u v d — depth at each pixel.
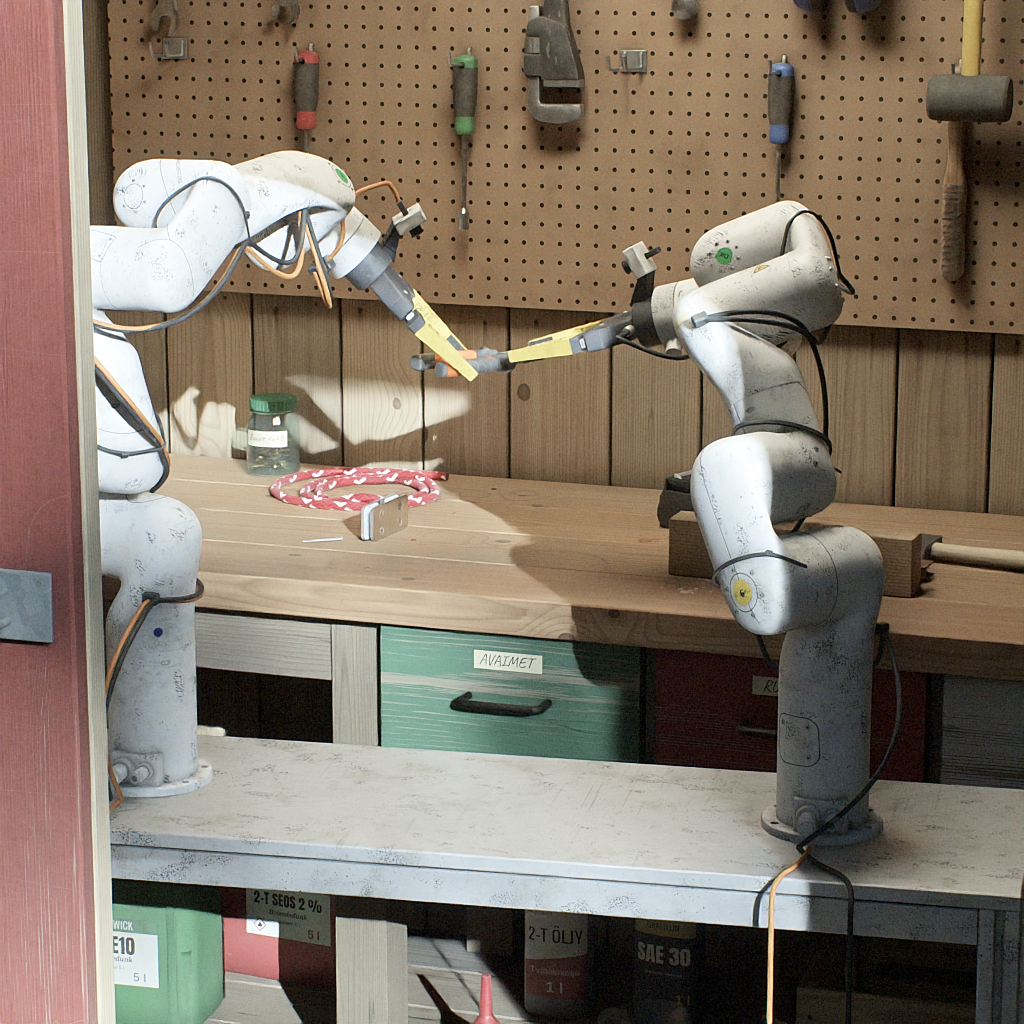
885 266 3.855
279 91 4.077
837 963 3.825
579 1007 3.937
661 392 4.015
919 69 3.786
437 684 3.553
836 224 3.864
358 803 3.149
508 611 3.479
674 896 2.956
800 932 4.116
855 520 3.858
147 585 3.127
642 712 3.485
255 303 4.182
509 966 4.123
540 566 3.624
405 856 3.007
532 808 3.132
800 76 3.838
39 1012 2.090
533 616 3.470
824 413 3.072
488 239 4.024
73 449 1.996
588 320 4.026
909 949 3.862
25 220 1.962
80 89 1.969
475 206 4.020
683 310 3.080
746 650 3.393
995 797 3.167
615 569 3.608
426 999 4.008
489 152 3.997
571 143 3.957
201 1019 3.913
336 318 4.147
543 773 3.247
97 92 4.192
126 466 3.080
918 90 3.793
